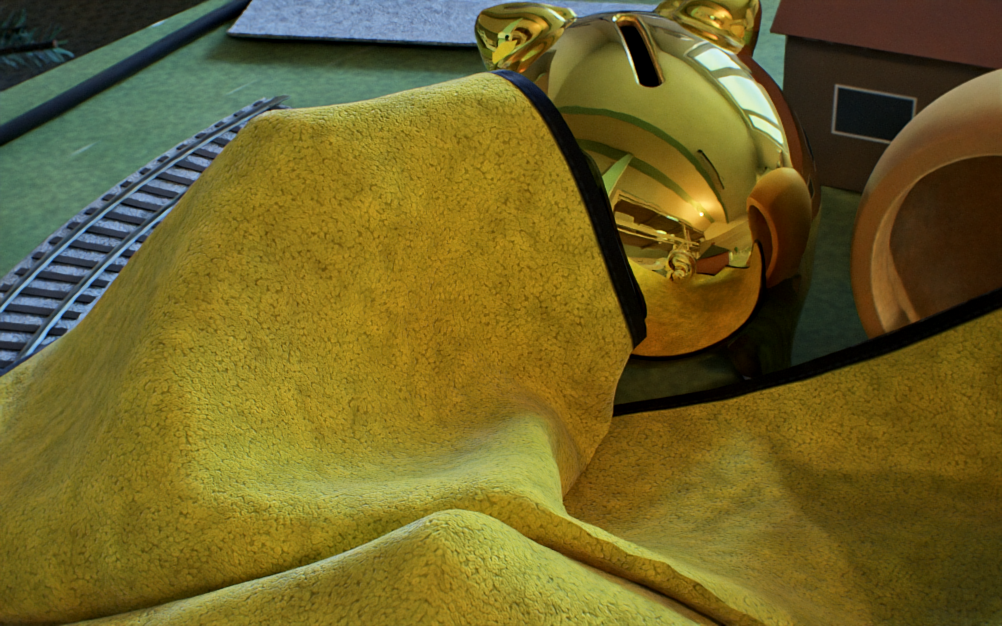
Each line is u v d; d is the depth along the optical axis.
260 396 0.376
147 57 0.642
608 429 0.434
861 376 0.439
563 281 0.420
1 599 0.371
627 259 0.420
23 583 0.367
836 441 0.439
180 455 0.359
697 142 0.423
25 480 0.388
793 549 0.392
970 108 0.407
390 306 0.400
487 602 0.313
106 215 0.545
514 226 0.414
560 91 0.439
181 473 0.356
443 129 0.405
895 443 0.436
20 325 0.495
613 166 0.421
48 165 0.584
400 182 0.400
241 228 0.389
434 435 0.396
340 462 0.377
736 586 0.354
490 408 0.408
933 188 0.452
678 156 0.421
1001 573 0.385
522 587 0.317
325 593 0.321
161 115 0.612
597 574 0.338
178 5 2.528
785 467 0.433
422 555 0.314
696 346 0.437
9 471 0.400
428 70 0.634
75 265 0.522
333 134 0.397
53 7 2.538
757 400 0.451
